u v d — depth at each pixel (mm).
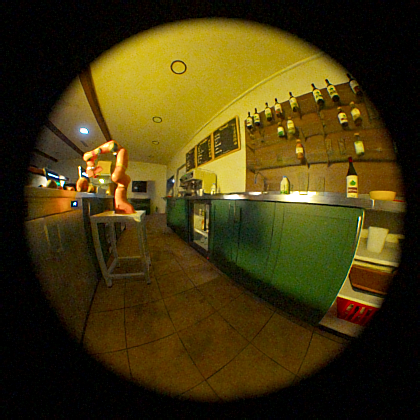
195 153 2620
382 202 145
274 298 578
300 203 495
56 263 175
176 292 792
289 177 989
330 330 242
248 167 1245
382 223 279
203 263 1336
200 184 1888
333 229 354
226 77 992
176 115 1915
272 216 639
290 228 549
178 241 2042
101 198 855
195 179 1775
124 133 2179
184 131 2615
